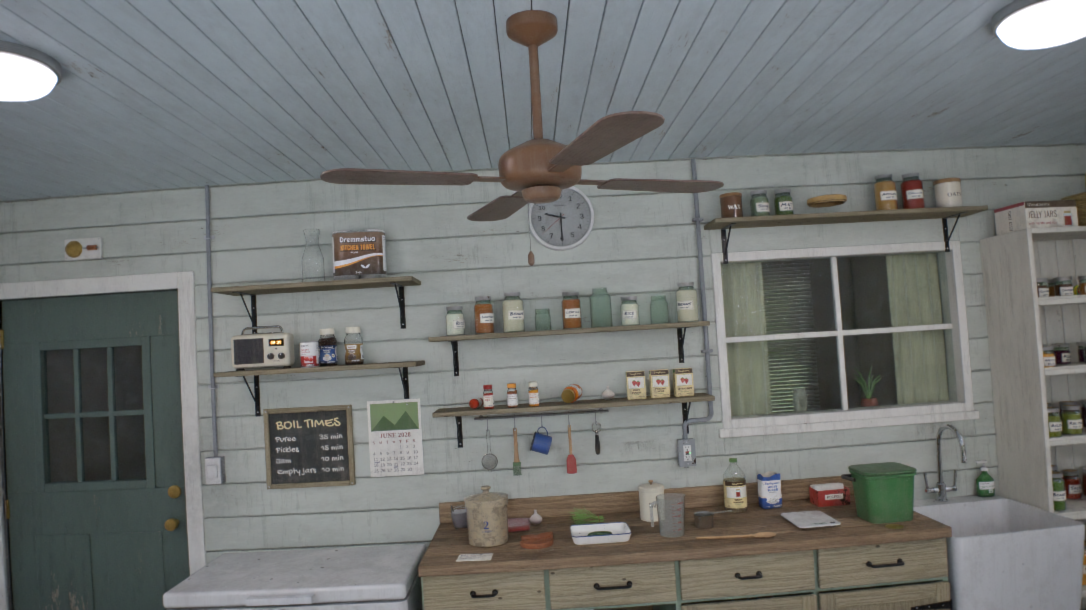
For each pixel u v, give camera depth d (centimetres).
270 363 295.9
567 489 310.4
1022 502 296.8
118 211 314.7
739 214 303.6
